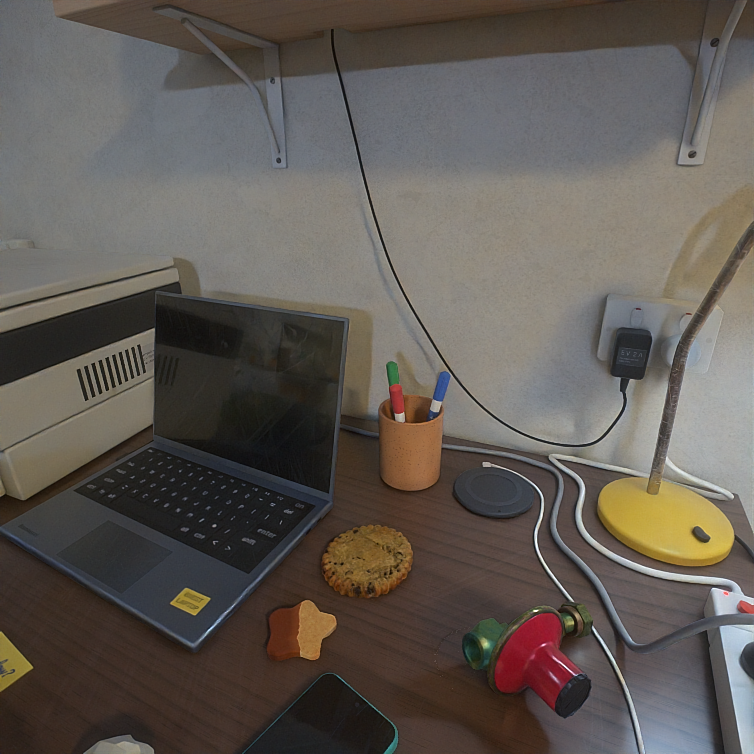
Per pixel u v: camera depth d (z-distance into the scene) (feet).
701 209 1.648
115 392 2.190
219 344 1.964
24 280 1.914
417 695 1.171
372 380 2.472
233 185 2.379
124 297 2.178
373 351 2.406
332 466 1.781
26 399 1.813
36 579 1.514
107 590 1.425
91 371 2.060
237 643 1.307
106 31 2.346
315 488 1.829
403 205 2.072
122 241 2.830
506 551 1.617
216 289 2.671
